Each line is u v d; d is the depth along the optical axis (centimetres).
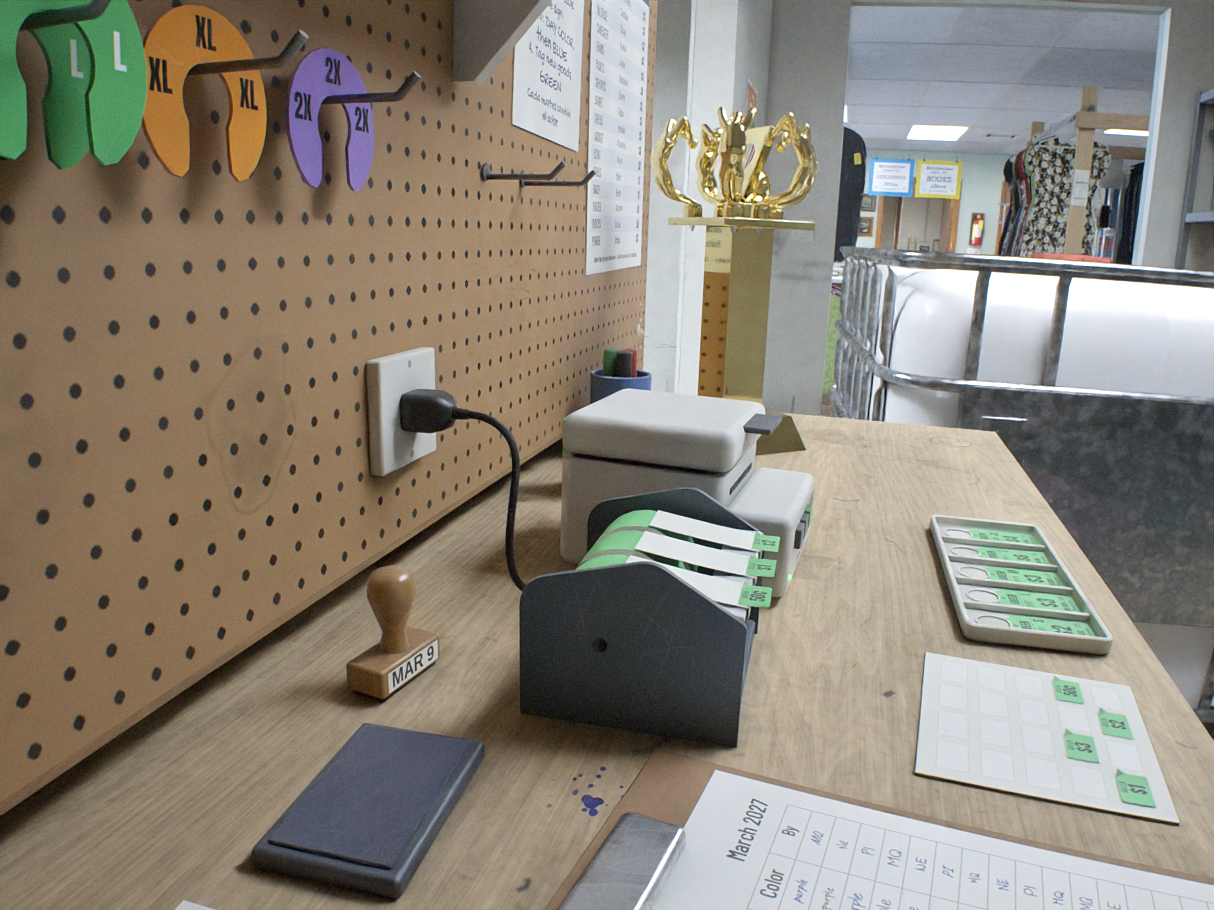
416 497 67.6
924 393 156.8
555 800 41.1
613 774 43.4
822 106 318.4
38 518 33.8
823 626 61.2
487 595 64.5
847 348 234.7
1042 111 692.2
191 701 47.9
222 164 42.5
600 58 101.1
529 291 87.2
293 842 35.3
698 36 237.5
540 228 88.3
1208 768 44.0
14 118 26.4
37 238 32.4
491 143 74.4
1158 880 35.1
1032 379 150.9
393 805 38.2
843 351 235.8
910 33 470.4
